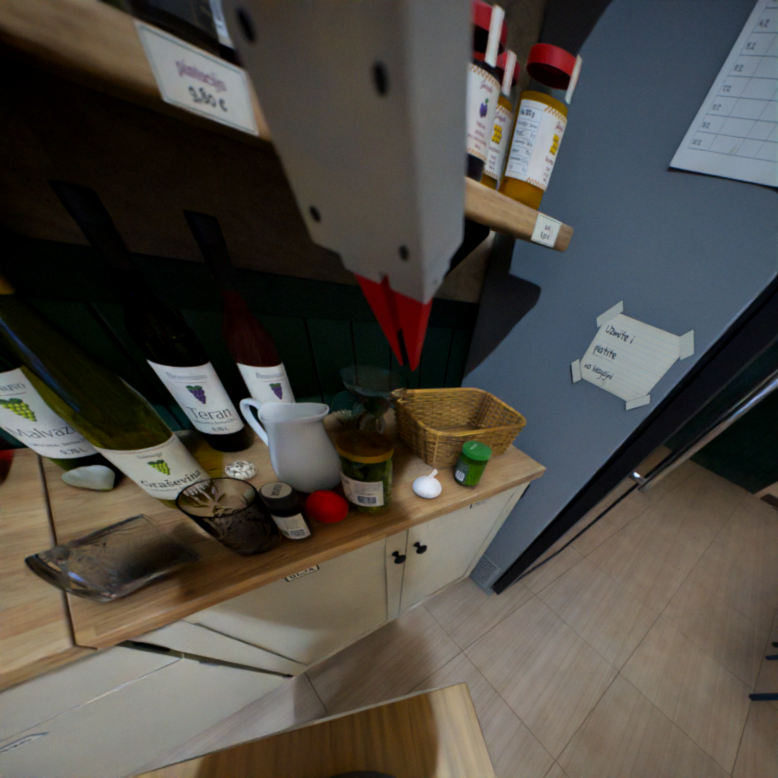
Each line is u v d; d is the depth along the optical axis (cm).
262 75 10.3
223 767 28.9
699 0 28.6
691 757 109.2
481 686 109.6
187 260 35.7
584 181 41.2
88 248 30.7
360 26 8.3
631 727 111.7
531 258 51.1
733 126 30.6
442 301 58.0
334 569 49.0
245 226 36.2
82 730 41.3
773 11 26.3
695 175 34.0
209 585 32.4
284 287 42.3
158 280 35.0
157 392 43.7
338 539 40.7
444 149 11.2
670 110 33.0
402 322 19.6
